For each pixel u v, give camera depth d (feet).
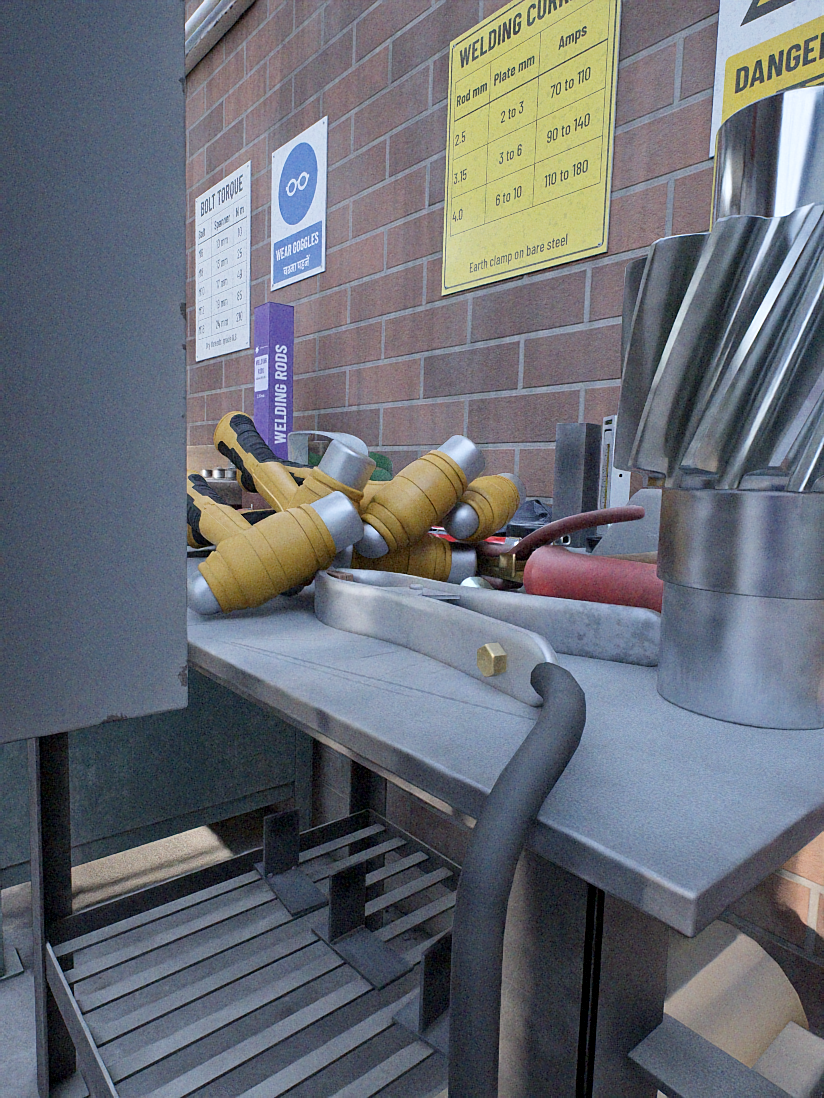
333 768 5.103
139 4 0.404
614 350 3.136
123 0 0.399
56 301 0.392
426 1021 2.591
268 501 1.646
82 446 0.408
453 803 0.608
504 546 1.583
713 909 0.456
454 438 1.489
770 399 0.695
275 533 1.204
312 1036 3.532
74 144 0.390
